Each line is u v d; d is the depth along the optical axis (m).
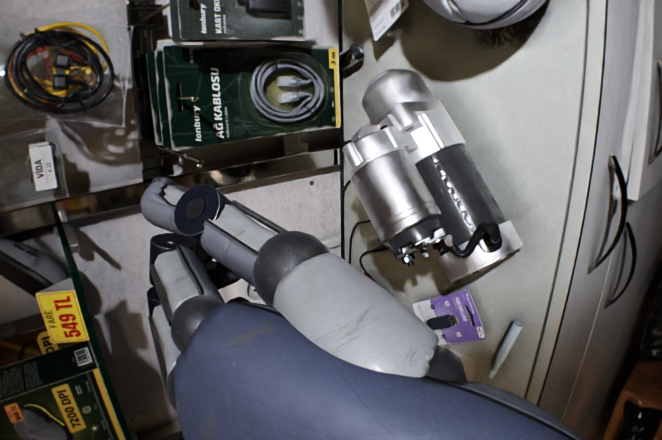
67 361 0.389
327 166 0.692
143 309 0.579
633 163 0.513
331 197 0.754
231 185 0.590
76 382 0.373
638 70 0.458
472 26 0.371
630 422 0.917
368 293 0.094
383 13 0.510
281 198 0.686
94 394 0.390
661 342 0.873
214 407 0.088
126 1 0.437
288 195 0.694
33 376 0.362
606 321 0.686
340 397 0.078
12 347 0.420
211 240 0.116
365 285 0.097
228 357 0.088
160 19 0.466
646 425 0.881
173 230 0.130
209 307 0.103
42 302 0.354
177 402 0.100
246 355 0.087
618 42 0.382
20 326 0.440
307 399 0.079
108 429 0.411
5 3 0.366
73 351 0.405
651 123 0.505
